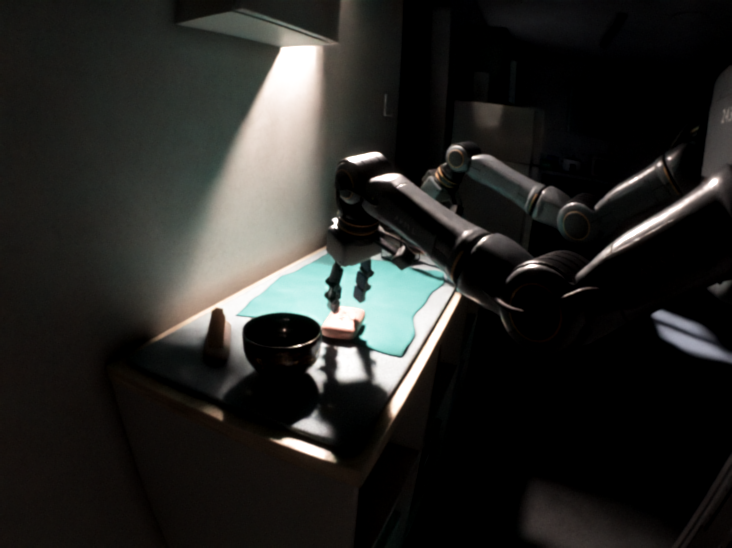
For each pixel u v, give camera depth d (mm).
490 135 2669
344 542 540
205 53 719
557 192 818
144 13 557
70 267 553
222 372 637
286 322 674
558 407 1964
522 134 2584
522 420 1878
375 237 643
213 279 888
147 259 705
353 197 583
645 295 312
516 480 1507
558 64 4818
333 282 696
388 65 1589
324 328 751
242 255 970
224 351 656
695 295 3589
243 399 578
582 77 4740
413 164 2701
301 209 1184
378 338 768
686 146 548
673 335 2717
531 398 2048
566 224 788
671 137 4447
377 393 612
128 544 697
